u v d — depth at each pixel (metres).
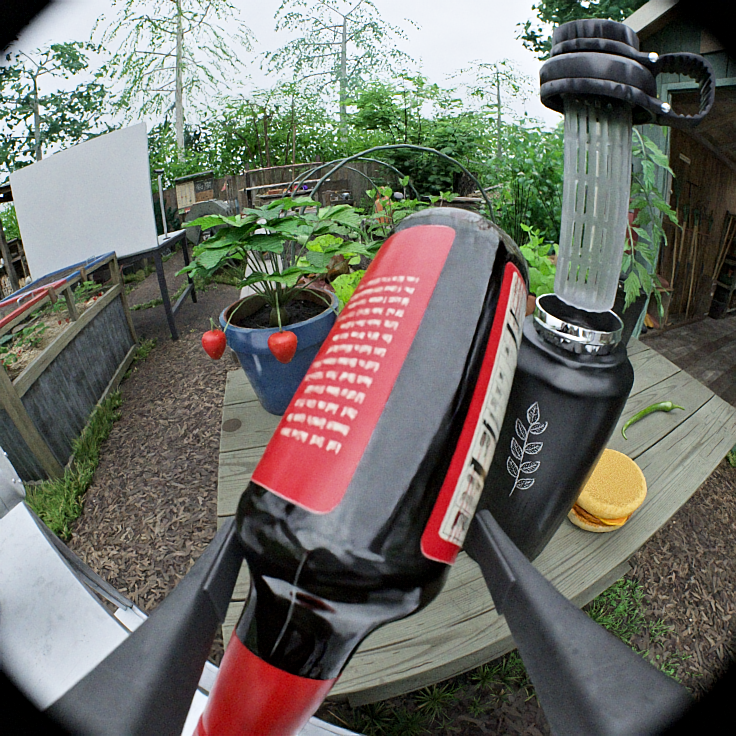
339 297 0.904
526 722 0.462
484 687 0.554
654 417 0.404
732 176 2.181
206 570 0.062
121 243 2.041
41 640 0.203
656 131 1.199
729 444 0.313
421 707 0.558
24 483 1.022
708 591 0.593
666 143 1.177
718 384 1.657
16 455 0.957
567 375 0.159
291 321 0.452
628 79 0.080
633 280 0.475
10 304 1.201
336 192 7.478
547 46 4.566
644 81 0.079
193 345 2.478
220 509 0.327
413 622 0.221
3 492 0.227
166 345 2.512
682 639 0.504
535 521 0.207
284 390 0.433
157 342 2.569
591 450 0.170
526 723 0.460
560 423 0.165
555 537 0.274
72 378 1.399
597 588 0.566
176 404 1.812
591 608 0.722
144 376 2.091
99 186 1.754
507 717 0.488
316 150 7.826
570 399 0.156
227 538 0.077
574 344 0.160
